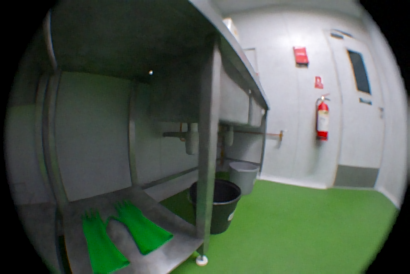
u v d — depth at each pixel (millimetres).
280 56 1142
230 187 733
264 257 370
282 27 1017
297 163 1164
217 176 1443
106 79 480
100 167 513
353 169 706
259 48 1274
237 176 997
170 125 945
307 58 918
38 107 140
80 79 348
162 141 895
